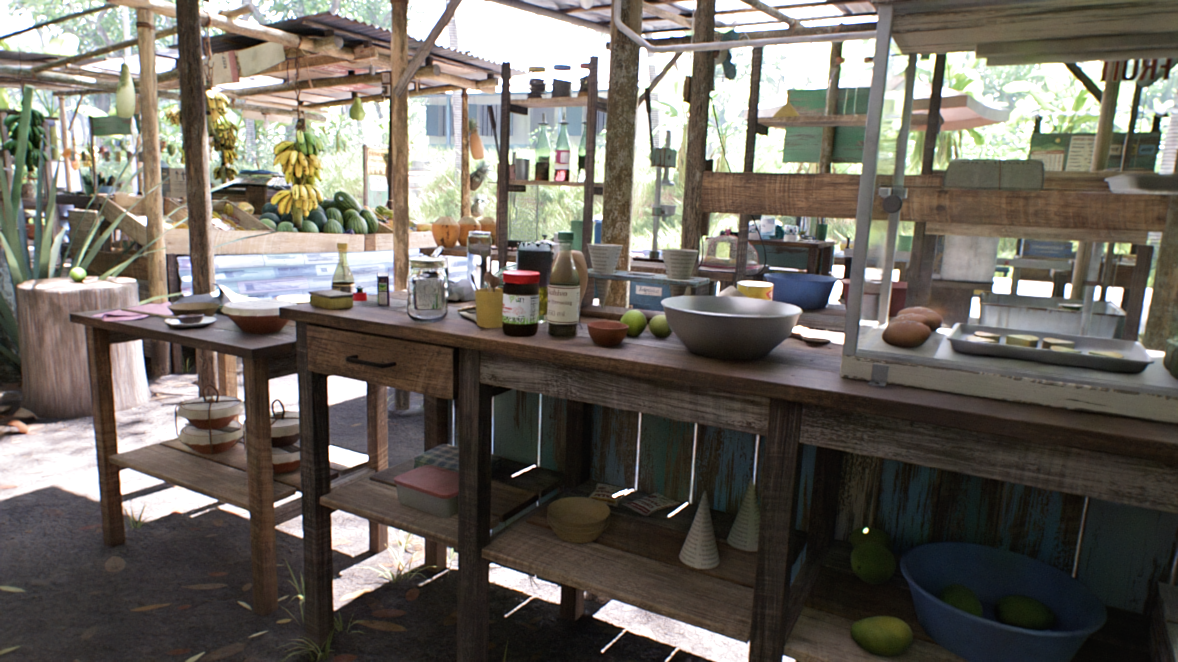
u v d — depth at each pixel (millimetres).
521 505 1788
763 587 1244
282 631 1918
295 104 8091
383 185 10391
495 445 2121
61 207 10229
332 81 6311
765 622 1252
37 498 2660
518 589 2159
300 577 2186
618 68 1831
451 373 1495
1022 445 1028
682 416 1276
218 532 2449
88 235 4184
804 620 1332
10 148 4706
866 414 1125
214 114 4458
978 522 1526
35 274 4302
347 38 5338
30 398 3583
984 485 1511
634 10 1806
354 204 5799
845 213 2669
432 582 2184
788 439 1187
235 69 5094
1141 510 1386
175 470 2179
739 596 1405
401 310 1719
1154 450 934
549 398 2006
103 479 2285
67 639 1854
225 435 2289
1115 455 977
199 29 2654
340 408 3874
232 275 4678
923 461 1095
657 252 3416
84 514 2546
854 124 2806
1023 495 1478
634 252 8086
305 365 1727
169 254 4329
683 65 17757
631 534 1647
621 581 1444
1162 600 1244
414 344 1533
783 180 2759
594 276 1693
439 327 1523
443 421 2176
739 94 16398
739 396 1220
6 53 6735
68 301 3485
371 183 10203
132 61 5901
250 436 1898
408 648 1866
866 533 1546
